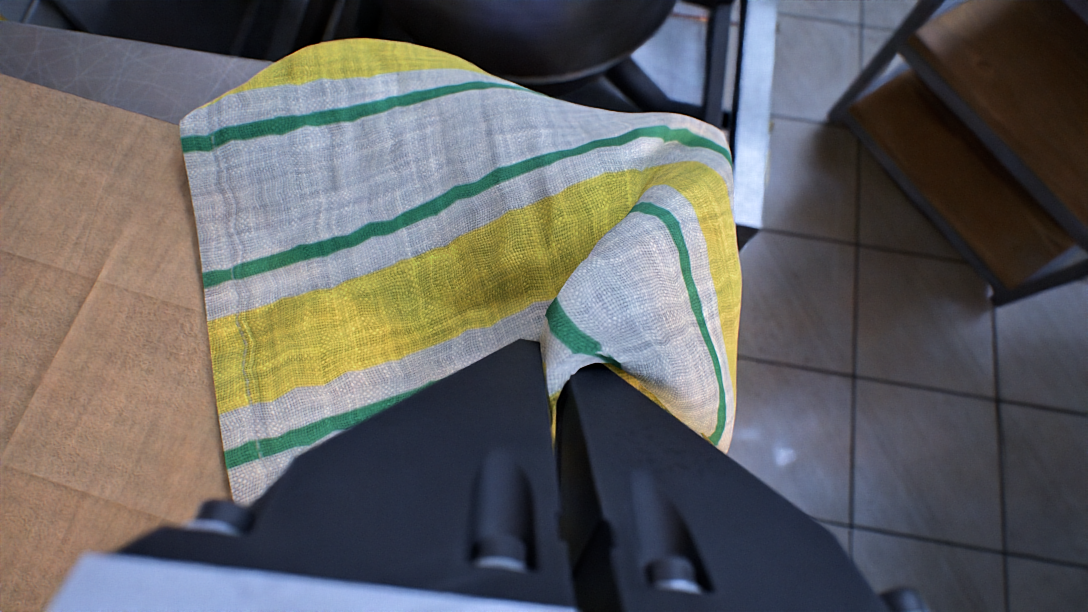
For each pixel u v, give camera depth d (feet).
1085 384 3.417
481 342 0.538
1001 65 3.014
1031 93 2.971
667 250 0.446
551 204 0.515
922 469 3.269
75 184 0.581
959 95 3.045
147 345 0.538
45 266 0.557
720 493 0.260
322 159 0.586
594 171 0.515
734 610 0.196
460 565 0.189
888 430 3.325
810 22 4.088
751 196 2.266
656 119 0.575
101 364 0.533
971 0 3.125
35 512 0.497
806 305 3.520
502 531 0.226
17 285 0.552
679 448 0.290
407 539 0.195
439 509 0.212
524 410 0.293
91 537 0.493
